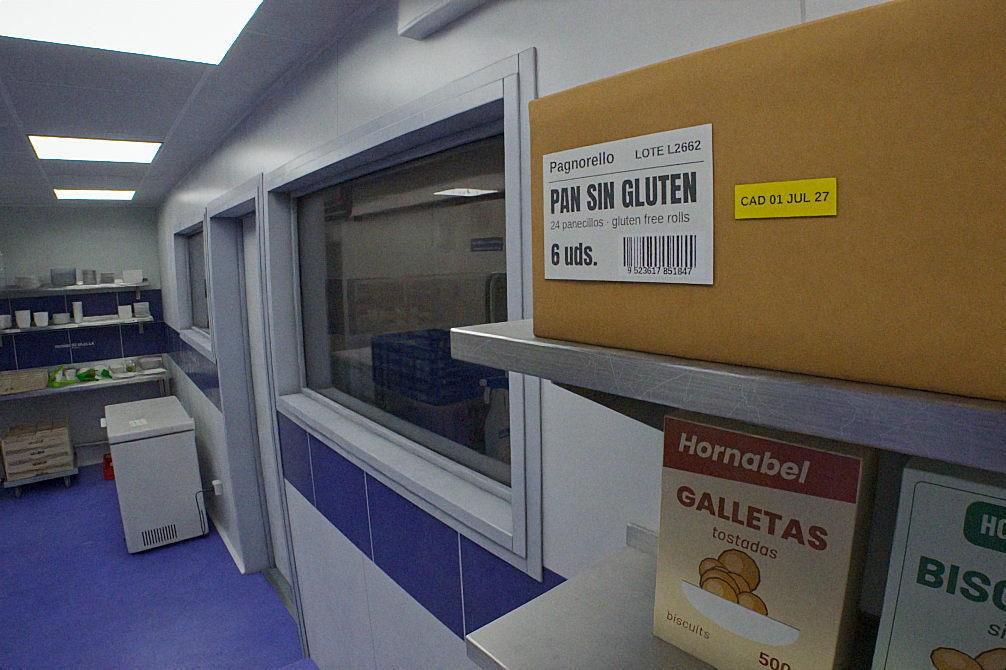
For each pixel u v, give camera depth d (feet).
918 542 1.172
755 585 1.513
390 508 4.417
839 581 1.323
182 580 9.408
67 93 5.267
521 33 2.751
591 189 1.293
